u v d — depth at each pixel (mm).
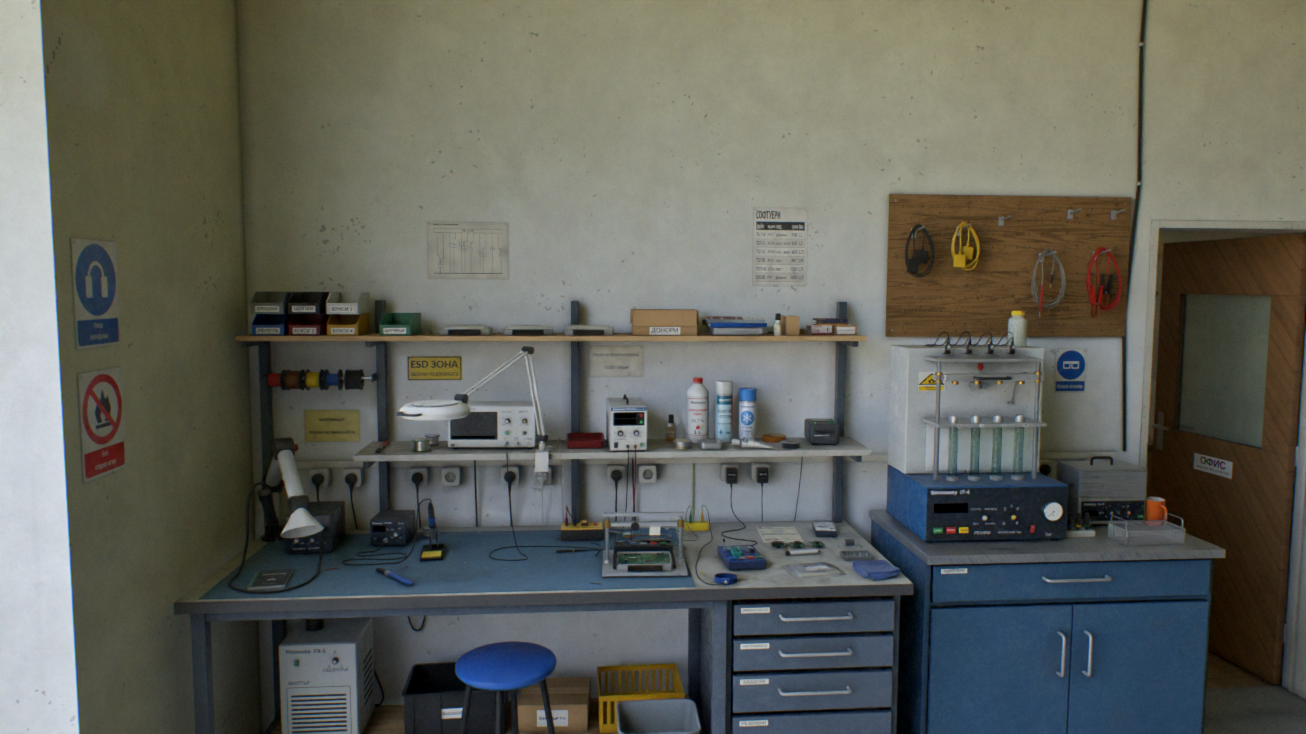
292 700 2993
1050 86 3396
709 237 3330
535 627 3399
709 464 3405
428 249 3241
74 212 2124
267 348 3170
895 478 3258
